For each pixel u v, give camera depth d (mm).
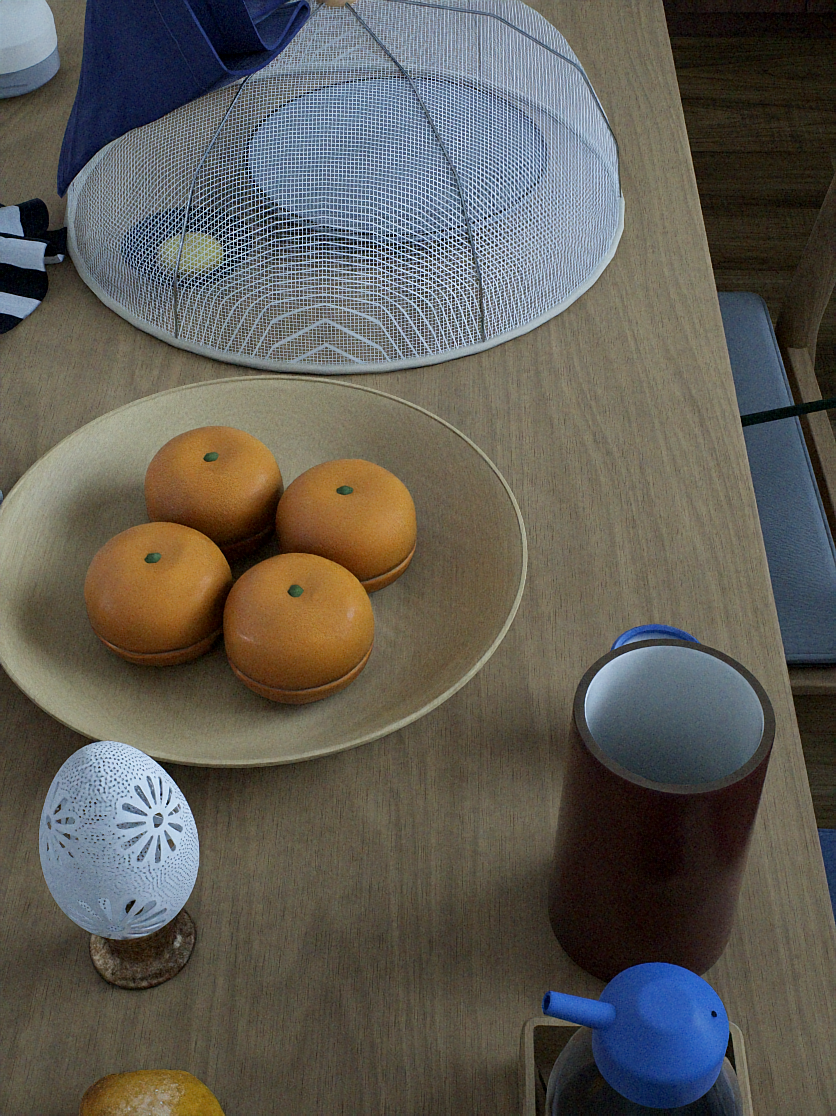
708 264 898
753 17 2537
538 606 708
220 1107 519
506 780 640
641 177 963
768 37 2561
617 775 494
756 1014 566
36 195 952
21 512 712
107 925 529
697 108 2401
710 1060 446
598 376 825
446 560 718
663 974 459
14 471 775
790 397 1232
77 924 540
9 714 666
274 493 709
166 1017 566
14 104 1030
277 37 818
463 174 949
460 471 735
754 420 1134
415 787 638
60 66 1066
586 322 859
